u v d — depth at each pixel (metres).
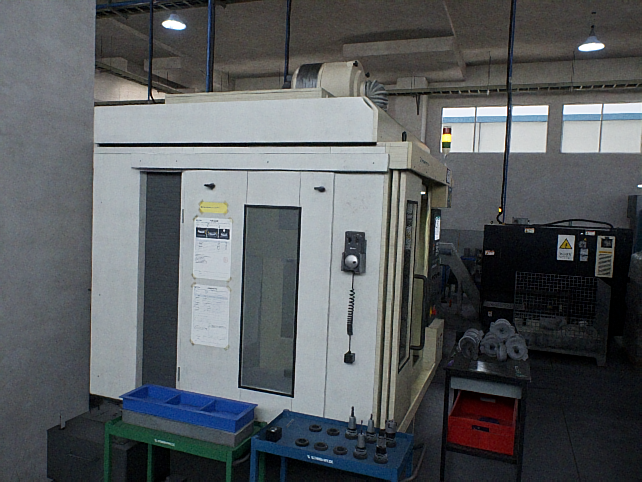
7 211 2.918
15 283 2.993
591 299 7.730
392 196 2.249
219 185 2.497
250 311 3.418
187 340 2.597
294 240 3.119
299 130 2.364
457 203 15.454
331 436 2.191
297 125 2.366
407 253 2.603
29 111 3.011
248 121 2.454
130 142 2.702
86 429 3.276
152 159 2.613
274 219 3.160
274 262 3.921
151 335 2.764
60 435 3.205
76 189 3.366
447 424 3.497
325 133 2.320
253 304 3.436
